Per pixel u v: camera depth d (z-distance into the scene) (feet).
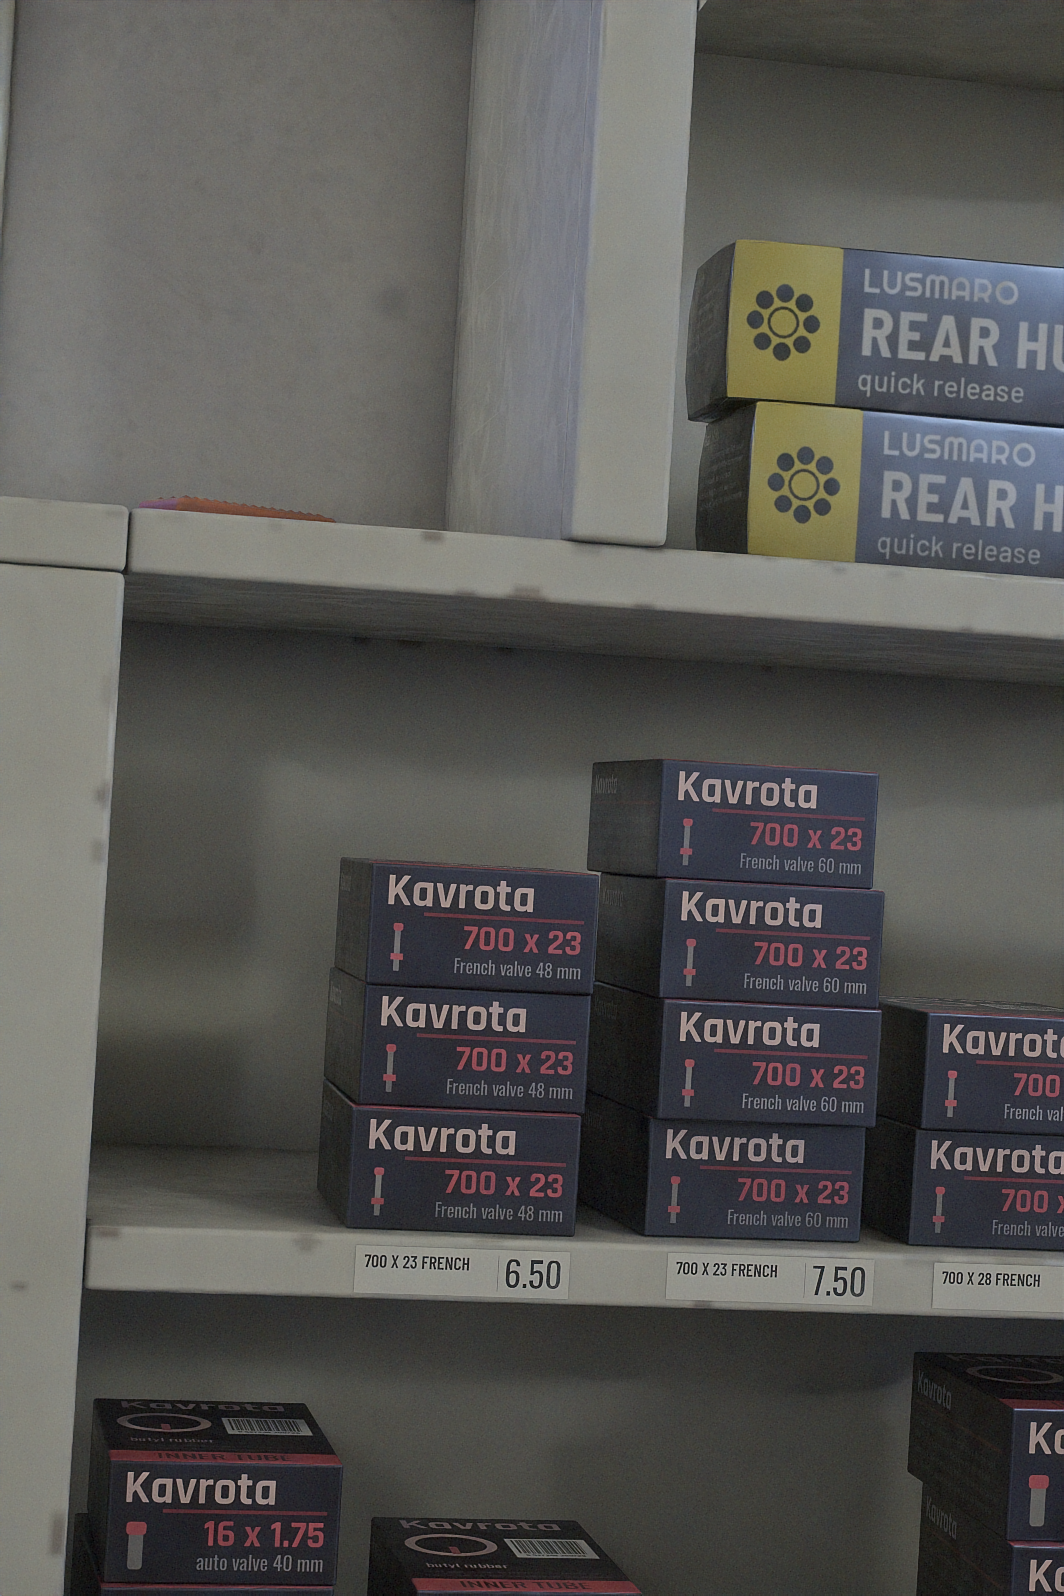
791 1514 4.471
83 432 4.330
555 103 3.759
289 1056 4.341
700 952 3.587
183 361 4.355
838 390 3.680
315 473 4.389
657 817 3.609
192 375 4.357
